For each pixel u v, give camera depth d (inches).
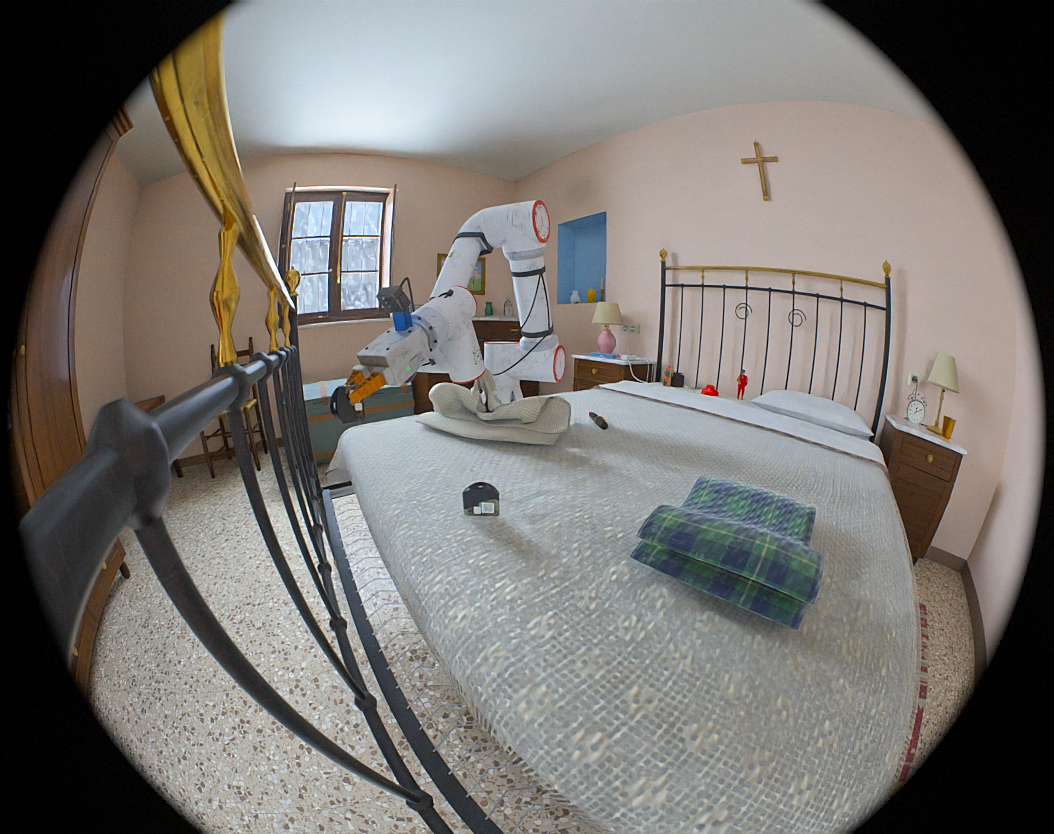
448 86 45.41
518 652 9.81
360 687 10.20
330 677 22.61
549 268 104.66
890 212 21.54
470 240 28.53
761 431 36.91
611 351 83.82
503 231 27.42
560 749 6.30
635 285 79.87
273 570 35.86
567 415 32.63
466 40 29.14
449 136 70.61
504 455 28.79
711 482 18.92
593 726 6.99
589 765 5.78
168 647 14.69
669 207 64.85
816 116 23.45
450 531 17.12
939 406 21.47
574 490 22.58
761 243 49.90
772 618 8.67
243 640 22.58
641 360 75.84
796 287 46.67
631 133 64.11
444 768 9.35
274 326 13.07
